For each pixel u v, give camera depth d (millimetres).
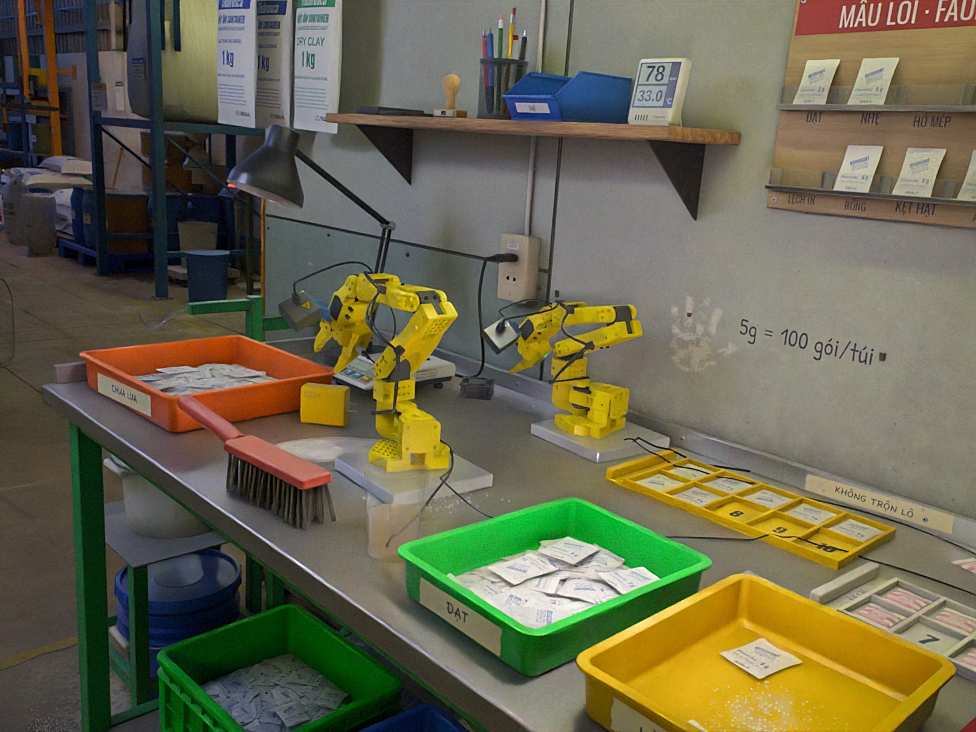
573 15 1487
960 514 1131
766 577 992
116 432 1315
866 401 1201
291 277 2244
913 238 1132
